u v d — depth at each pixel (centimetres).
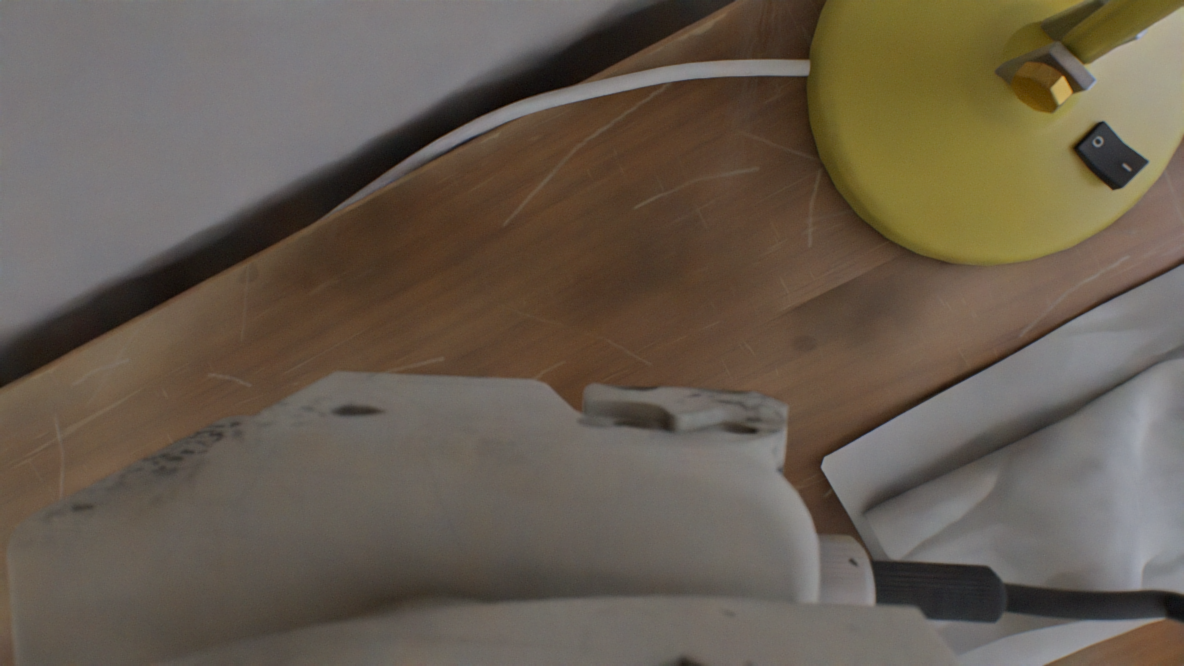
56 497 28.7
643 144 26.5
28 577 5.8
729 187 26.7
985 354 27.2
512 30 23.9
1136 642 28.5
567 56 30.8
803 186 26.6
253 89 18.4
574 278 27.2
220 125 19.6
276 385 28.0
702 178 26.6
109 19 12.7
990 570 8.1
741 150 26.5
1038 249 24.9
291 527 5.7
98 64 13.8
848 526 28.2
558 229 27.0
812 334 27.3
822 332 27.3
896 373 27.4
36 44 12.3
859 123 24.4
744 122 26.4
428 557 5.7
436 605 5.6
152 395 28.1
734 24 26.0
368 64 20.6
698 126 26.4
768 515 5.6
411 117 28.0
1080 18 20.9
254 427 5.8
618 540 5.6
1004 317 27.0
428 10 19.0
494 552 5.7
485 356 27.6
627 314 27.3
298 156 25.7
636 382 27.6
